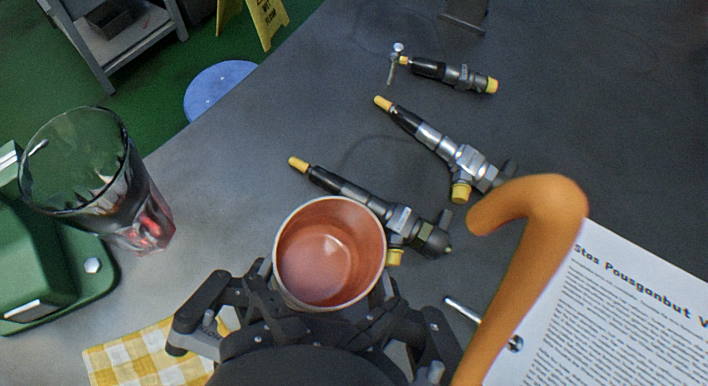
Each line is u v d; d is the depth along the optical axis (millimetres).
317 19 366
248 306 113
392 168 175
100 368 160
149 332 176
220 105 349
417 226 113
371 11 316
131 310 204
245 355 56
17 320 194
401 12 281
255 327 81
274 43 1420
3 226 239
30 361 183
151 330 177
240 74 846
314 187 213
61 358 180
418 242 106
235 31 1649
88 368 162
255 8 1350
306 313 81
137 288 220
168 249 240
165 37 1943
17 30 3405
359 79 263
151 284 218
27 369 175
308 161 236
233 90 356
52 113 1871
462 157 117
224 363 61
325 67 303
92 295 219
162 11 1840
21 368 177
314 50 331
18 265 219
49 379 162
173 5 1652
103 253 253
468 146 117
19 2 4332
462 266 74
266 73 348
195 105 844
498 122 112
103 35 1947
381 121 213
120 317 201
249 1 1331
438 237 94
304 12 1464
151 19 1827
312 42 342
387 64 250
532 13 119
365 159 200
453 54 191
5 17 4078
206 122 340
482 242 72
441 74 182
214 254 216
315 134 252
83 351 178
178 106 1435
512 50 128
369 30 298
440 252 87
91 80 1958
